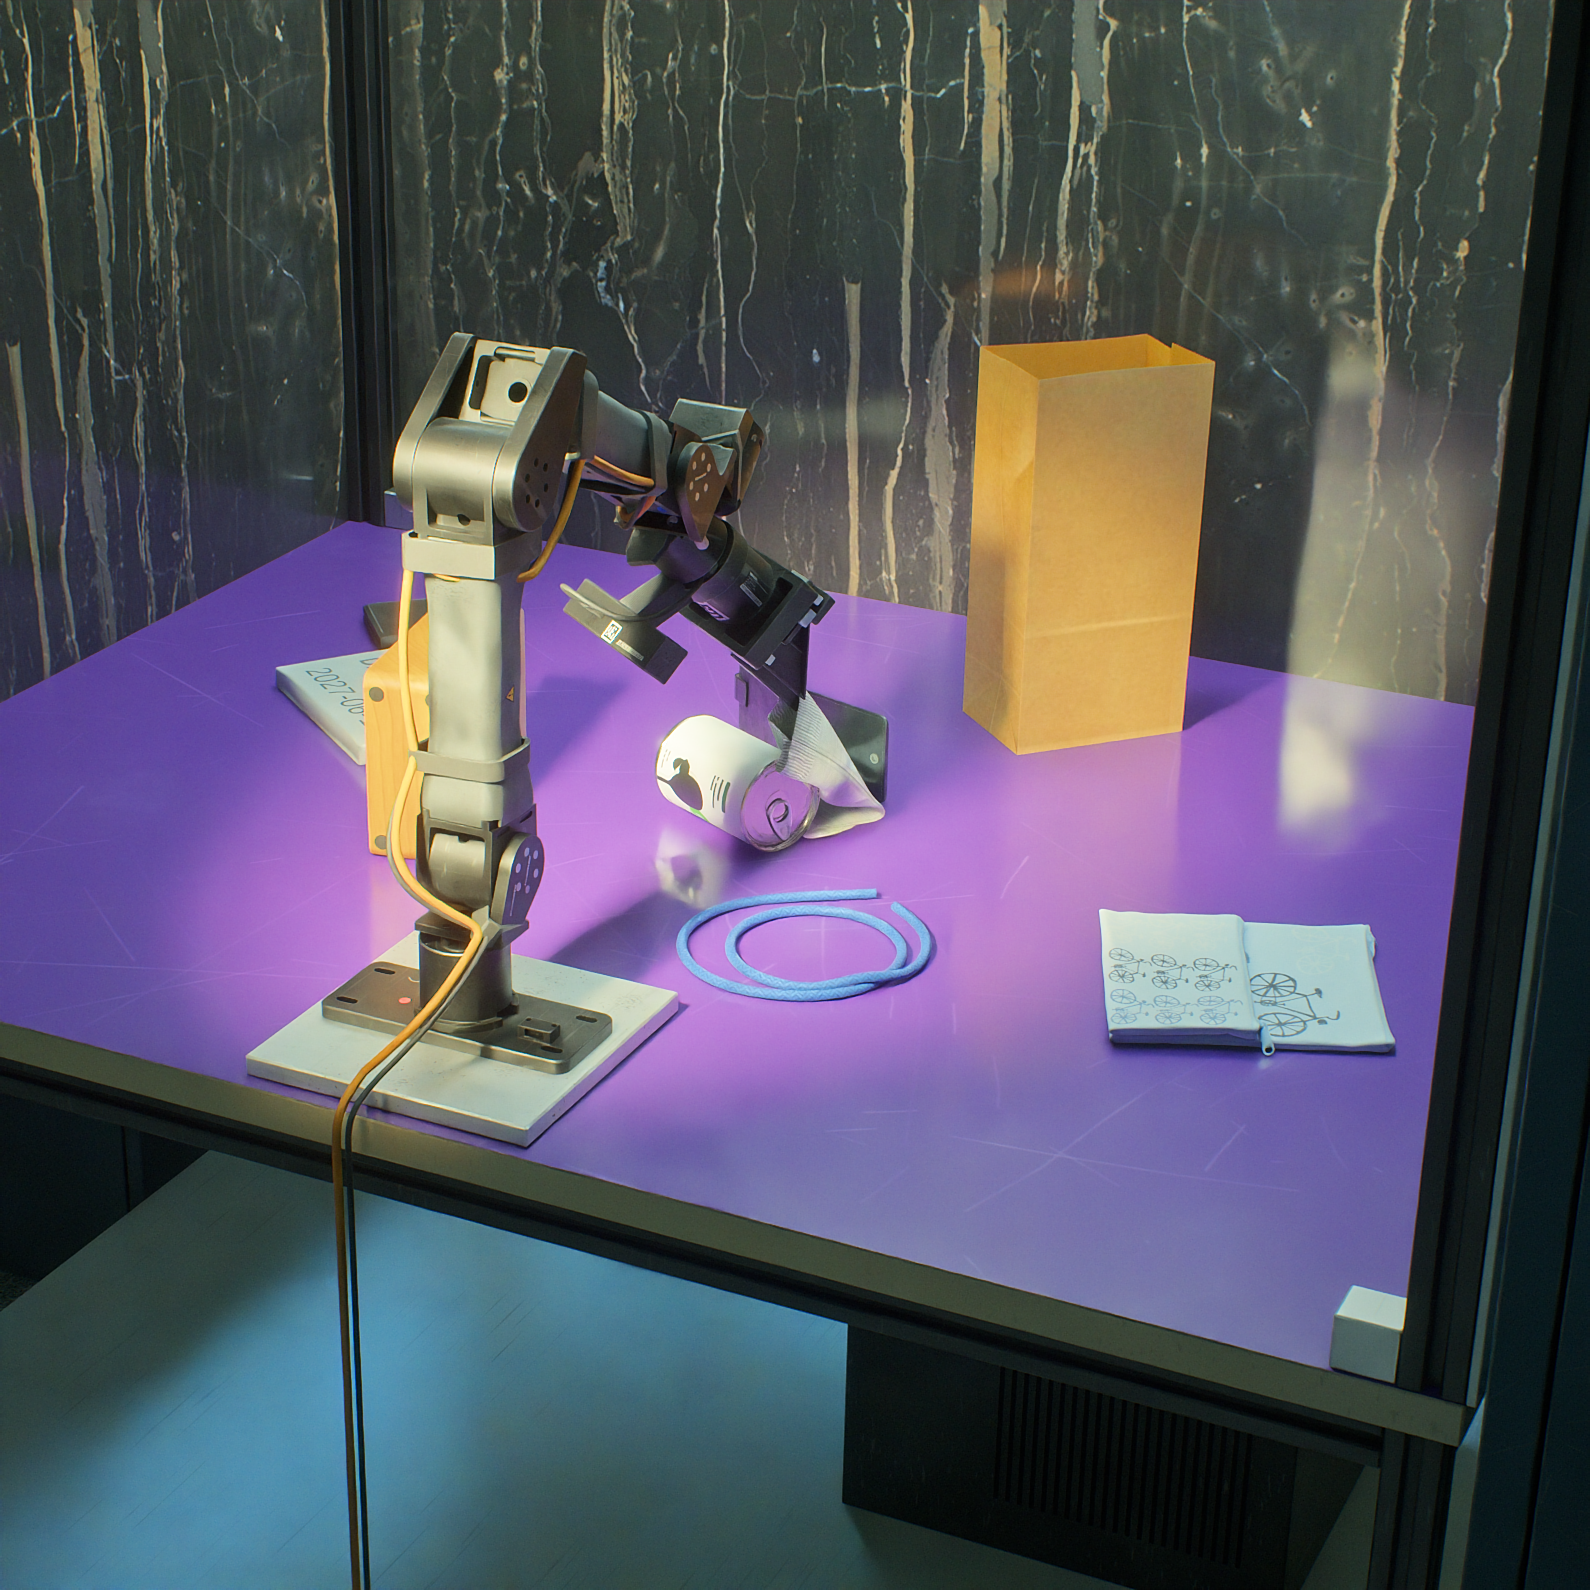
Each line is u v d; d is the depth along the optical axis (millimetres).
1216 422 2735
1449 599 2703
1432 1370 1777
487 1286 2869
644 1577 2489
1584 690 924
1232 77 2620
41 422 2649
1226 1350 1820
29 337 2613
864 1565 2508
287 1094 2065
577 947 2269
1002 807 2511
